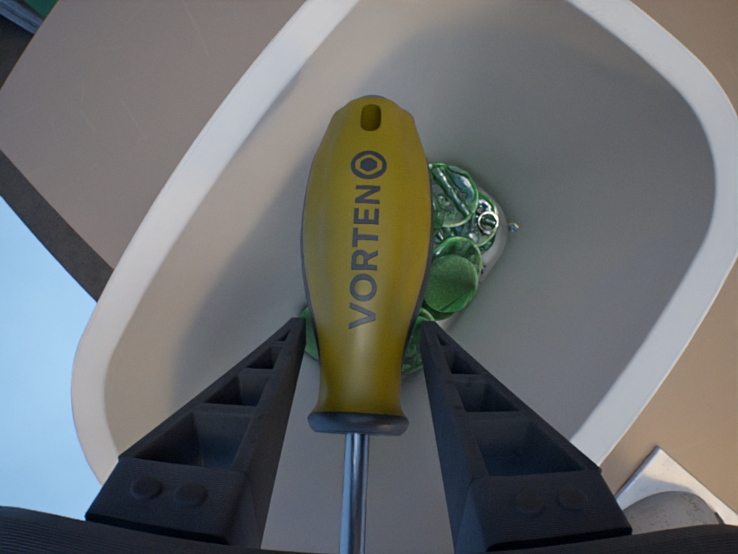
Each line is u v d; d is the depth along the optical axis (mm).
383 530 230
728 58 428
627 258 209
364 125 137
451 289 427
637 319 171
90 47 501
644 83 166
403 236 113
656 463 445
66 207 510
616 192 236
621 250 219
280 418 87
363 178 116
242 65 483
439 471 244
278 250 292
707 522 388
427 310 437
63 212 510
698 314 149
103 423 179
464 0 190
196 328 249
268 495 74
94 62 501
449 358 106
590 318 209
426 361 112
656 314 160
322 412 103
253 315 331
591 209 269
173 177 164
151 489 54
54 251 1358
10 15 917
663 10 434
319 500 255
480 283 446
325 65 181
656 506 423
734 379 442
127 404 196
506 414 77
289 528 219
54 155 510
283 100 174
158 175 496
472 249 434
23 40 1353
